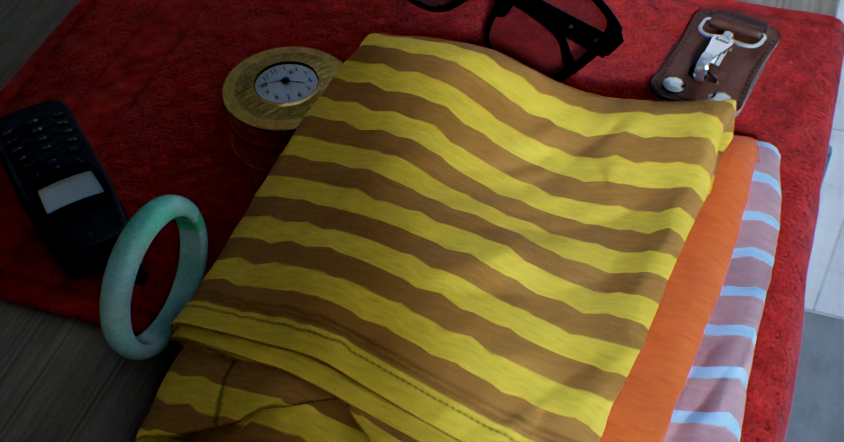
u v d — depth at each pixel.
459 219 0.516
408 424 0.454
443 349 0.466
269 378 0.470
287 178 0.549
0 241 0.574
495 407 0.451
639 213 0.514
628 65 0.651
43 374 0.524
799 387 1.594
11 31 0.696
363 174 0.536
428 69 0.571
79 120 0.634
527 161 0.553
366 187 0.531
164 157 0.612
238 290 0.507
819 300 1.663
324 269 0.494
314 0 0.702
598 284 0.488
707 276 0.492
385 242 0.504
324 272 0.492
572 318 0.475
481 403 0.452
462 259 0.496
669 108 0.536
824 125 0.617
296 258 0.504
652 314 0.465
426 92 0.564
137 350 0.493
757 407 0.495
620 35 0.627
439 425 0.452
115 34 0.685
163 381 0.494
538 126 0.564
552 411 0.444
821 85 0.635
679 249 0.486
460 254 0.499
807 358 1.626
